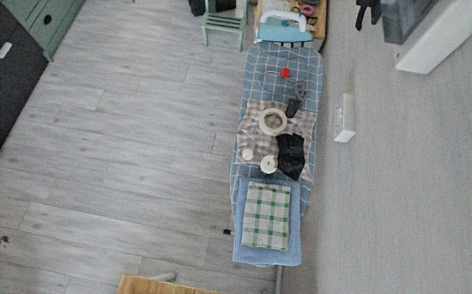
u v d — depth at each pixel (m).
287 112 1.083
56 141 1.945
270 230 0.897
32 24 1.942
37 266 1.614
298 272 1.210
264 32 1.235
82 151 1.921
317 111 1.123
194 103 2.108
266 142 1.058
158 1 2.547
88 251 1.659
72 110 2.051
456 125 0.421
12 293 1.551
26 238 1.675
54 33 2.170
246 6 2.096
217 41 2.367
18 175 1.835
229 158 1.936
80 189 1.812
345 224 0.789
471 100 0.399
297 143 1.035
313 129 1.088
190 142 1.976
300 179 1.003
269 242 0.882
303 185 0.995
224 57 2.298
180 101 2.111
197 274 1.630
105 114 2.046
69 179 1.836
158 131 2.003
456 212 0.393
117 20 2.435
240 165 1.018
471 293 0.344
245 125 1.084
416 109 0.535
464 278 0.359
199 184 1.854
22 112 2.031
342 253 0.774
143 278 0.952
